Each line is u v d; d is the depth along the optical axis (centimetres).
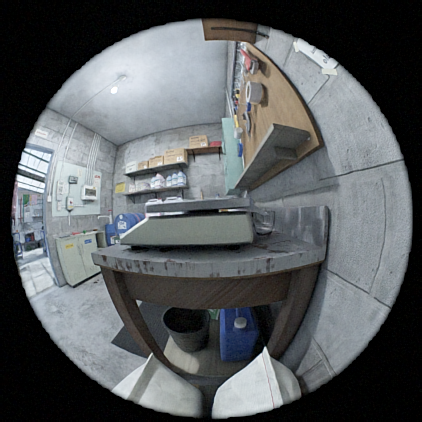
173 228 27.3
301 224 30.2
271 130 21.4
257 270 21.8
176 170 229.0
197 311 62.6
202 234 27.1
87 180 157.3
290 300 24.4
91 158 156.4
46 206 67.3
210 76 96.3
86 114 84.8
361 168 9.4
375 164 5.8
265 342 46.1
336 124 11.5
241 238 26.7
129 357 36.3
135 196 236.0
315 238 23.8
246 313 47.8
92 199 168.2
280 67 15.5
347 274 13.2
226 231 26.8
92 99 63.6
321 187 22.5
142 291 28.3
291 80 16.1
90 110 82.8
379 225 6.7
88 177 157.5
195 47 41.0
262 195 68.7
